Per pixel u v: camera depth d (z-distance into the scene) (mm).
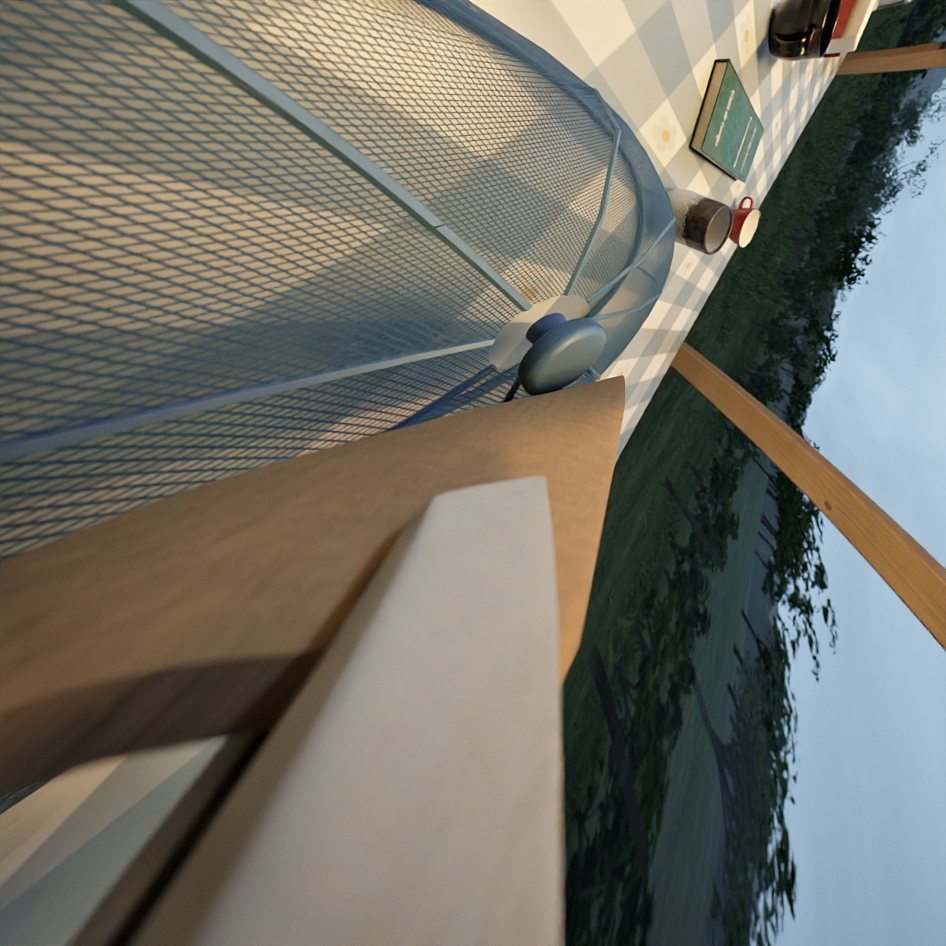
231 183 107
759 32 365
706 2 257
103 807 167
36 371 105
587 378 160
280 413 138
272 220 114
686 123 295
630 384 423
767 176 674
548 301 223
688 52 259
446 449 53
